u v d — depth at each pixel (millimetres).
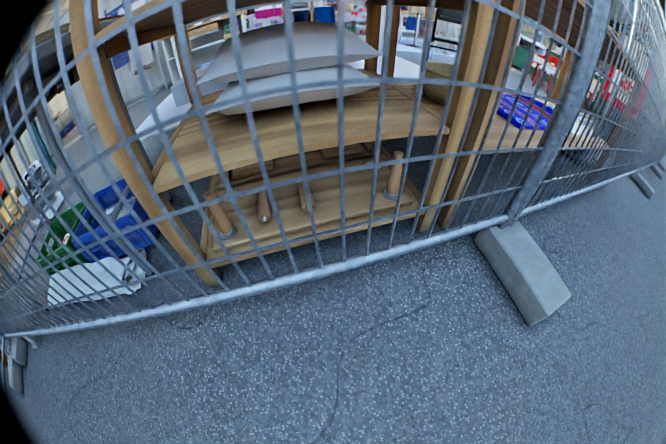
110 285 496
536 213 841
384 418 418
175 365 436
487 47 222
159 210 357
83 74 115
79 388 268
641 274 637
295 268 446
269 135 416
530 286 522
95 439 185
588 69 258
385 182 716
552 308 475
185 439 320
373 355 510
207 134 206
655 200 1189
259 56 331
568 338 508
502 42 317
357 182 711
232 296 430
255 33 360
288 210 628
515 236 623
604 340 480
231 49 322
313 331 541
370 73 734
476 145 513
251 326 534
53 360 259
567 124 371
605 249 732
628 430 231
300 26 379
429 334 544
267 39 335
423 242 532
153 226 677
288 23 154
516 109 779
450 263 677
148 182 208
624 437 222
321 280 629
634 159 896
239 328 527
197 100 175
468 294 614
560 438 322
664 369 302
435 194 623
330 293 607
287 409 418
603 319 529
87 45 89
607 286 612
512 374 465
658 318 470
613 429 268
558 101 322
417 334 544
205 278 554
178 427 335
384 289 620
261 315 555
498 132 622
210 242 568
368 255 502
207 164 358
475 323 560
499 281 640
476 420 402
